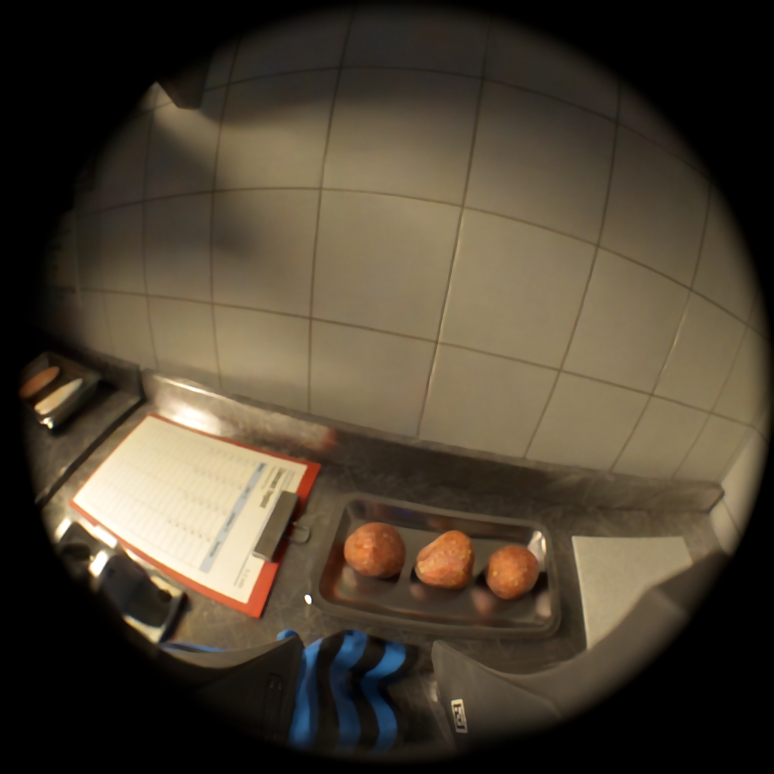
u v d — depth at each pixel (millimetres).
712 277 266
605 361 355
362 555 289
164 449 401
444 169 292
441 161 288
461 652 78
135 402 475
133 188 333
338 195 321
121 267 403
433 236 328
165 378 452
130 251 386
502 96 239
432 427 441
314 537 347
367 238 340
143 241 377
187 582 253
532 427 416
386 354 402
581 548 357
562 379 377
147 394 475
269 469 418
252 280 384
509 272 332
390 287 363
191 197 337
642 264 291
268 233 352
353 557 296
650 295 304
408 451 423
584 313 334
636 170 241
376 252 346
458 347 384
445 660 85
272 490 389
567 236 300
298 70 247
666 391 353
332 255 355
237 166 313
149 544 272
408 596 295
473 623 266
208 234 361
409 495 423
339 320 391
